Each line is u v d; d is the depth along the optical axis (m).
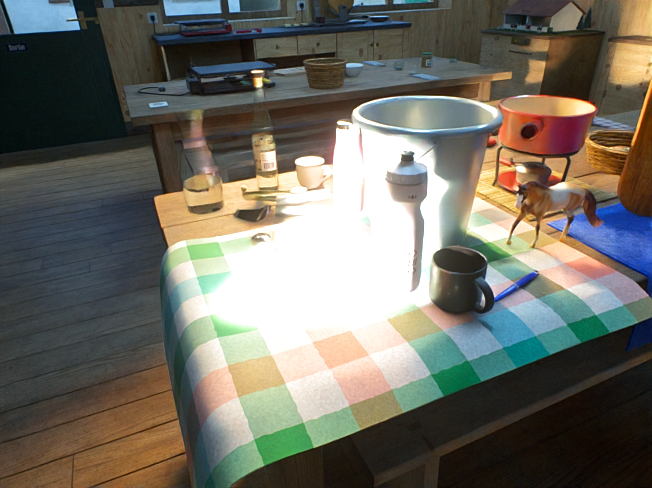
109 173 3.635
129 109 2.207
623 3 4.127
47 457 1.428
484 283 0.730
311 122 3.057
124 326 1.975
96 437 1.487
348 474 1.350
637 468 1.340
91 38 4.011
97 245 2.610
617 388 1.601
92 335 1.929
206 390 0.650
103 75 4.172
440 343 0.717
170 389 1.658
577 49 4.300
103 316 2.044
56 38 3.912
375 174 0.896
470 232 1.030
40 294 2.203
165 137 2.234
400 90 2.558
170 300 0.876
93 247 2.591
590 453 1.387
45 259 2.490
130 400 1.618
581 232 1.014
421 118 1.021
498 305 0.796
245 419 0.597
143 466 1.393
